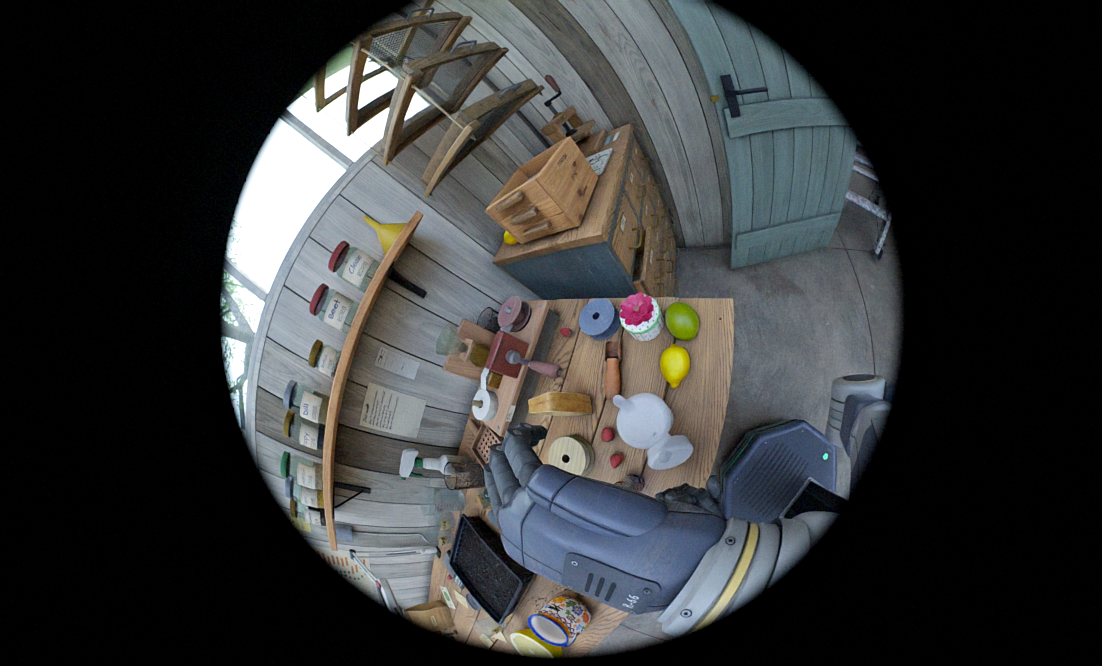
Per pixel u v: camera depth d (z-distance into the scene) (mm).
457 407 589
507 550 60
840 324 410
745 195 562
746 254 830
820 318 514
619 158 502
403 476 328
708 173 709
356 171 296
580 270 553
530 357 460
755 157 409
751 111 269
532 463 81
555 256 527
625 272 509
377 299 407
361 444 325
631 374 367
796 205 469
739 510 330
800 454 284
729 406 714
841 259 444
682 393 294
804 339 559
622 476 280
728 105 293
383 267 306
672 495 146
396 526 314
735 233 744
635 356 379
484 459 462
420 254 497
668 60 321
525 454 88
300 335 229
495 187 674
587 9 196
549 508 61
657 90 460
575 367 451
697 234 1092
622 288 568
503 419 407
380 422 386
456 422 581
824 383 407
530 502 66
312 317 260
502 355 405
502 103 273
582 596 151
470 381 633
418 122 314
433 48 183
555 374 366
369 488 298
